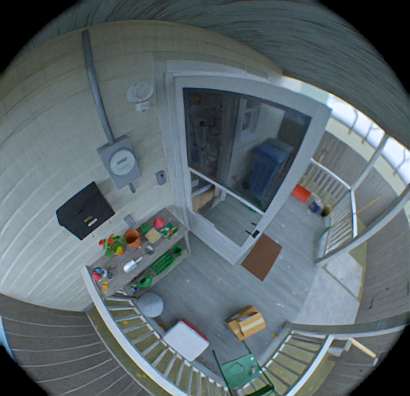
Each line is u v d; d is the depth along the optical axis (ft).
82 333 2.792
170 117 2.691
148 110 2.317
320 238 6.641
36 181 1.287
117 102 1.758
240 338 3.520
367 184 5.413
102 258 3.524
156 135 2.882
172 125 2.875
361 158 5.093
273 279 5.543
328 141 6.888
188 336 3.407
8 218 0.886
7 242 0.877
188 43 1.587
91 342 2.775
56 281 2.374
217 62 2.411
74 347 1.819
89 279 2.924
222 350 3.707
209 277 5.800
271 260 6.125
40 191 1.429
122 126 2.152
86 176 2.152
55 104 0.936
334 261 5.567
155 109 2.410
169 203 4.853
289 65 3.140
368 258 4.663
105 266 3.379
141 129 2.503
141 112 2.242
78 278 3.126
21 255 1.256
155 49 1.380
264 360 3.121
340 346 1.108
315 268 5.554
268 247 6.567
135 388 1.874
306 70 2.761
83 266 3.134
